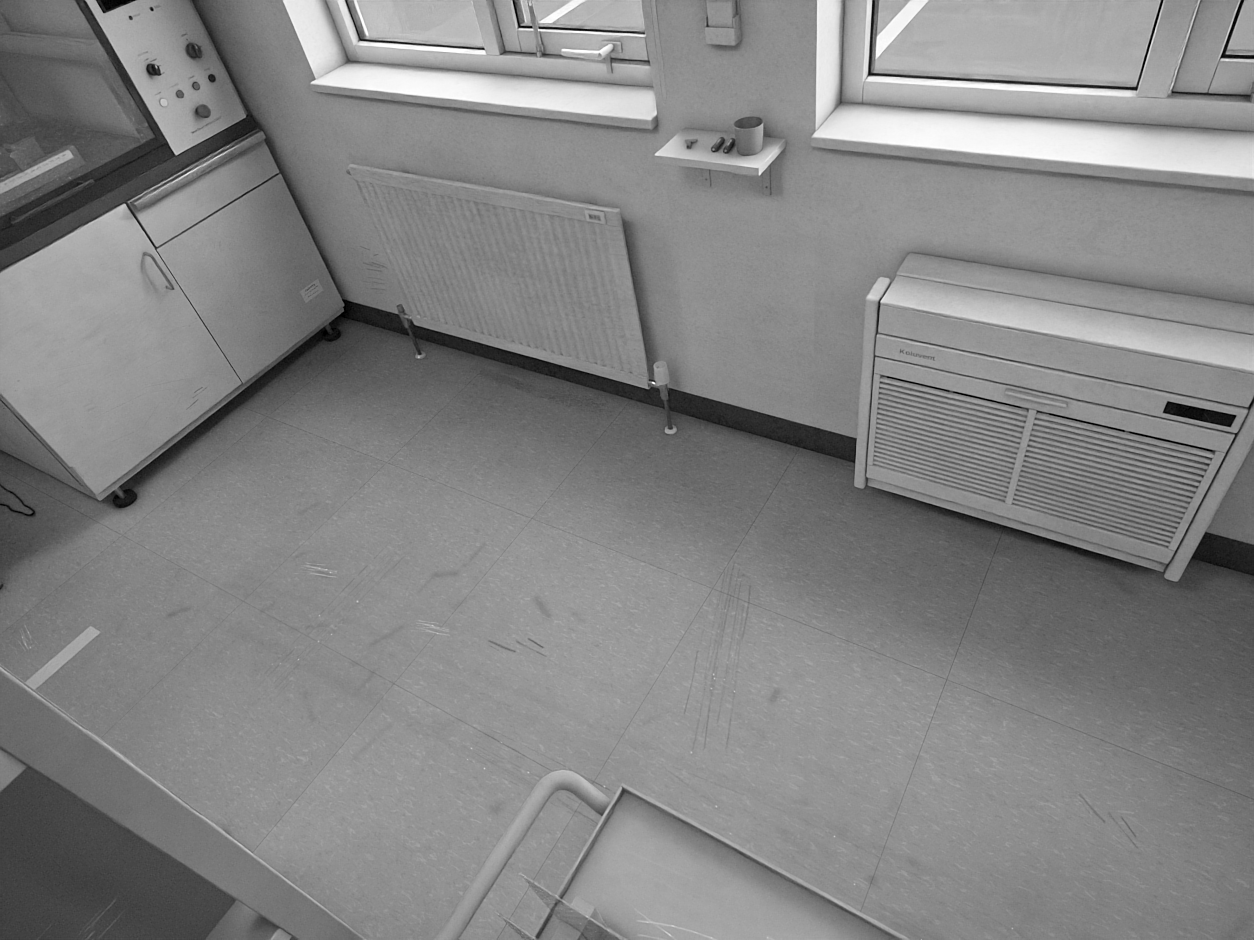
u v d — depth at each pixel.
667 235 2.178
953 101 1.717
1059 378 1.642
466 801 1.851
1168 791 1.657
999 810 1.675
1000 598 2.015
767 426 2.482
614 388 2.748
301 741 2.020
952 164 1.665
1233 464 1.578
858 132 1.727
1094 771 1.702
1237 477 1.812
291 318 3.015
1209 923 1.495
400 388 2.974
